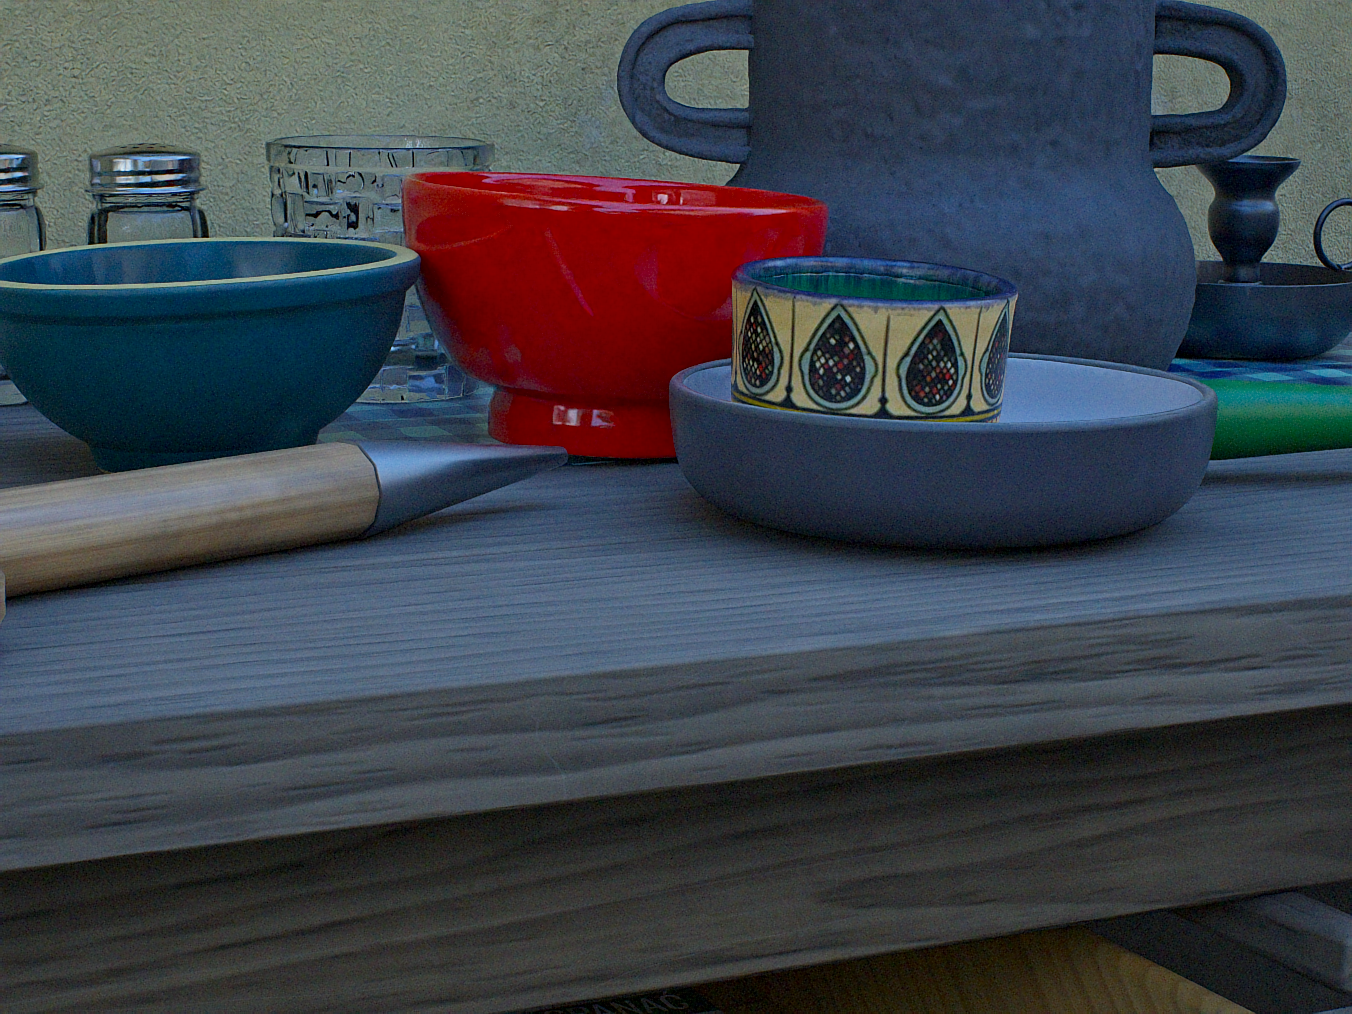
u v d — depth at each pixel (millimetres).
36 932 748
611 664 734
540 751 727
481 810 723
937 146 1096
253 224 1309
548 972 817
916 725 777
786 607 802
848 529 865
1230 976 1638
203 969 770
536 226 972
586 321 980
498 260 981
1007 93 1093
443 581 829
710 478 893
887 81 1096
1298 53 1554
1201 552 886
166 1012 767
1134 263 1107
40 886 746
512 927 810
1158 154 1164
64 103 1262
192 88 1286
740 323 921
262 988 779
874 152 1103
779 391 907
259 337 938
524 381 1003
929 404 900
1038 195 1098
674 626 777
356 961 790
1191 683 816
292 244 1057
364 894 788
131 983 762
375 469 873
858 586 830
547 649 749
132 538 808
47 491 796
